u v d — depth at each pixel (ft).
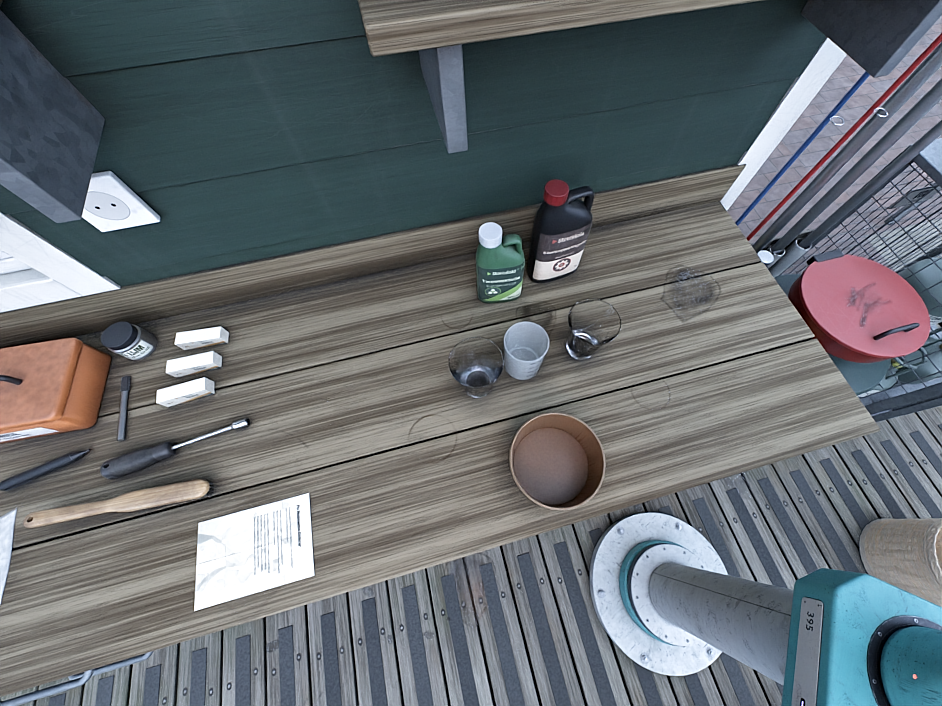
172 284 2.253
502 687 3.891
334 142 1.771
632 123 2.124
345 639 4.054
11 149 1.081
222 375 2.325
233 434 2.174
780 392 2.297
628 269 2.674
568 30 1.617
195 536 1.954
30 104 1.172
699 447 2.156
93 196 1.665
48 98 1.240
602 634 4.083
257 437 2.168
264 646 4.036
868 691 1.559
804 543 4.459
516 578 4.296
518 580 4.288
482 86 1.725
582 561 4.372
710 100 2.126
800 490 4.702
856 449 4.920
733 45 1.865
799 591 1.886
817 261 3.009
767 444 2.165
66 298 2.159
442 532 1.967
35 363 2.083
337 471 2.092
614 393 2.289
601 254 2.729
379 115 1.718
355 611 4.159
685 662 3.857
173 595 1.845
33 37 1.218
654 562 3.959
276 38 1.377
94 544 1.936
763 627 2.262
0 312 2.126
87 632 1.782
